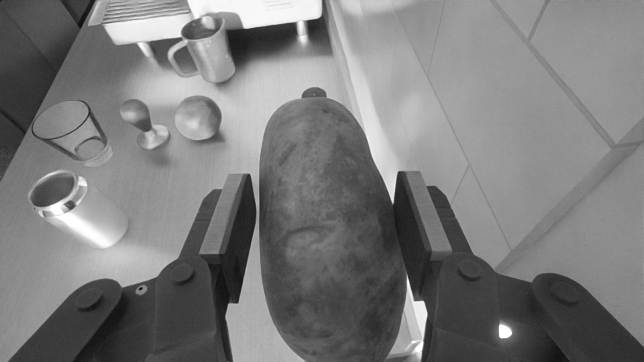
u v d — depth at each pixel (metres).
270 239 0.109
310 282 0.102
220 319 0.088
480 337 0.067
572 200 0.121
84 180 0.444
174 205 0.542
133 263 0.489
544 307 0.072
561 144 0.115
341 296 0.103
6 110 1.756
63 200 0.415
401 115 0.307
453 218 0.100
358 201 0.109
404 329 0.377
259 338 0.419
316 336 0.106
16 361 0.065
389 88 0.337
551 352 0.076
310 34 0.790
